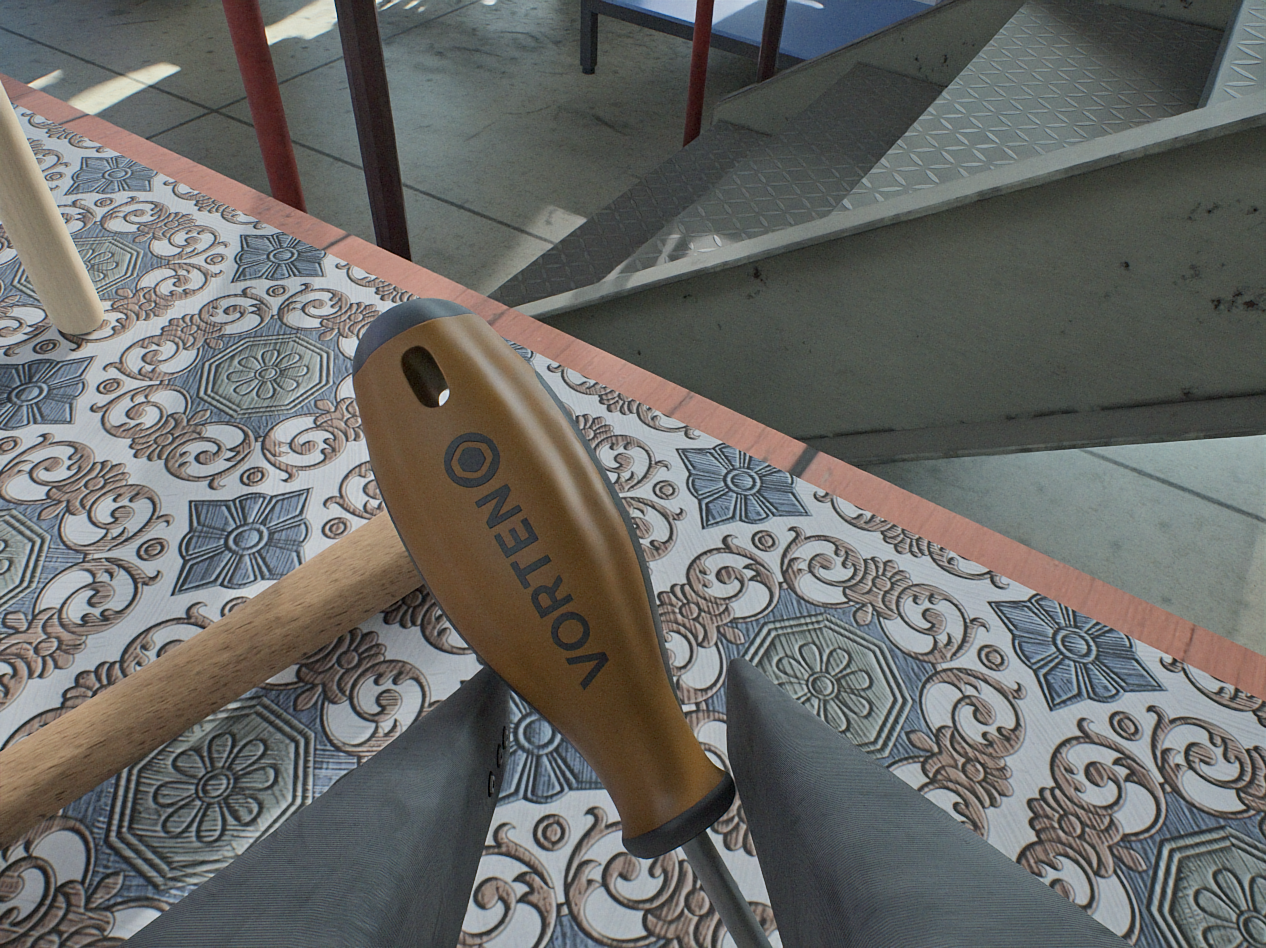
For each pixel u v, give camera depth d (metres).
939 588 0.333
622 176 2.229
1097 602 0.335
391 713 0.284
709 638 0.311
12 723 0.274
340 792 0.096
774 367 0.958
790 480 0.368
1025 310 0.772
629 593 0.133
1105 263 0.713
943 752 0.286
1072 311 0.751
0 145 0.342
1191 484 1.564
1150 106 1.219
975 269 0.773
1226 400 0.723
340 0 0.901
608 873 0.253
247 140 2.245
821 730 0.115
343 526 0.337
